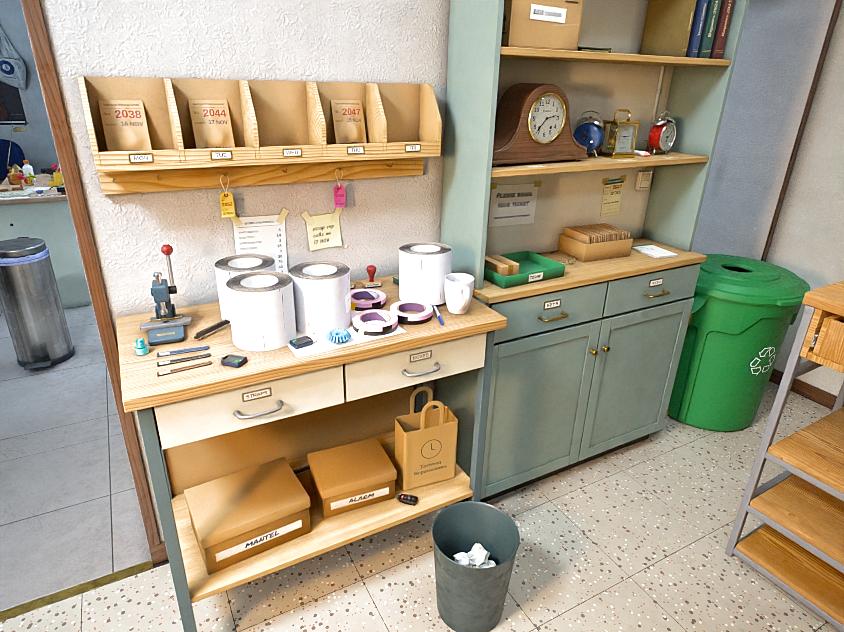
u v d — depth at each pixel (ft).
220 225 5.048
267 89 4.796
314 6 4.761
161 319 4.632
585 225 7.085
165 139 4.561
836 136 8.506
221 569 4.879
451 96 5.537
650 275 6.682
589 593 5.795
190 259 5.030
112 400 8.942
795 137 8.865
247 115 4.590
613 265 6.594
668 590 5.855
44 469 7.372
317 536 5.260
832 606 5.485
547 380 6.495
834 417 6.186
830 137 8.579
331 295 4.510
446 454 5.896
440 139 5.353
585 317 6.386
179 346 4.376
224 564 4.878
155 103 4.434
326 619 5.442
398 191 5.794
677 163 6.511
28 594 5.626
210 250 5.086
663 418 8.046
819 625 5.527
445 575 5.086
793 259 9.360
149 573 5.891
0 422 8.320
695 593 5.830
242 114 4.750
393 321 4.730
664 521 6.773
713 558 6.267
